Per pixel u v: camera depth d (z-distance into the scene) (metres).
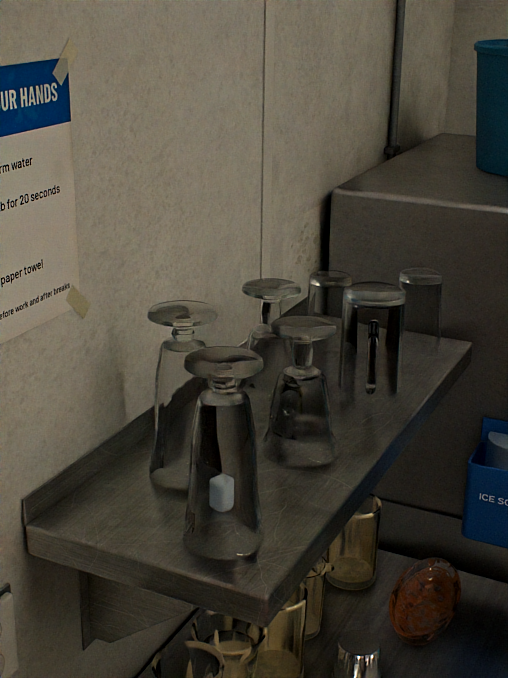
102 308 1.079
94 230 1.041
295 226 1.520
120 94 1.042
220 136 1.255
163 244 1.173
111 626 1.146
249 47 1.285
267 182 1.396
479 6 2.062
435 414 1.608
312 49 1.466
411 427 1.264
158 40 1.090
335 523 1.048
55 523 1.016
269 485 1.094
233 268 1.352
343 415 1.262
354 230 1.569
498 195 1.525
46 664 1.098
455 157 1.808
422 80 1.971
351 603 1.566
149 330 1.177
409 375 1.385
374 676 1.374
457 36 2.100
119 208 1.076
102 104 1.016
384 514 1.710
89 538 0.991
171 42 1.115
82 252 1.028
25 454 0.998
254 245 1.399
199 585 0.935
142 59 1.068
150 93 1.093
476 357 1.547
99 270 1.062
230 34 1.234
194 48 1.162
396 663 1.436
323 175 1.587
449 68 2.127
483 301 1.514
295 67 1.423
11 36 0.877
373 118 1.752
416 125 1.985
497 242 1.476
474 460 1.547
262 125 1.358
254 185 1.367
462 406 1.583
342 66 1.582
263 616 0.913
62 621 1.113
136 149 1.087
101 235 1.054
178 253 1.209
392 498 1.694
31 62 0.905
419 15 1.885
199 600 0.941
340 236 1.582
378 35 1.705
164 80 1.115
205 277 1.283
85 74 0.982
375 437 1.206
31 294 0.962
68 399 1.050
